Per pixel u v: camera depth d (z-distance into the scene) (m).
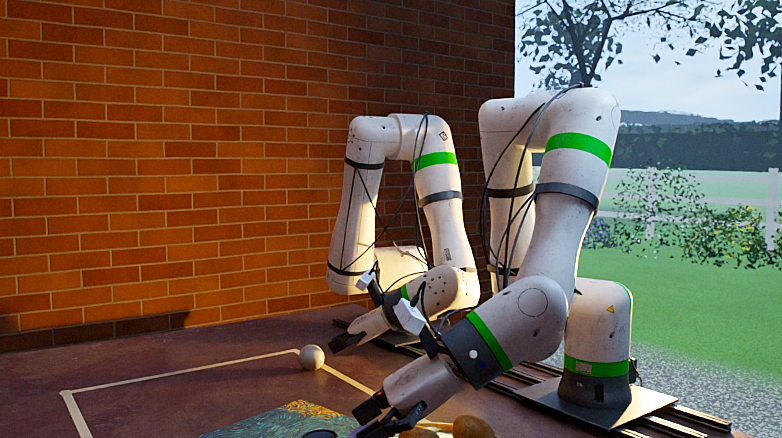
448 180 1.610
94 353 1.687
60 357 1.646
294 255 3.036
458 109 3.625
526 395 1.323
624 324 1.246
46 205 2.355
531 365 1.579
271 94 2.901
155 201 2.611
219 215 2.789
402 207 3.423
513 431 1.202
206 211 2.751
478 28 3.679
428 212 1.621
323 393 1.408
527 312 0.894
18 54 2.257
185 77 2.650
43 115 2.326
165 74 2.597
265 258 2.942
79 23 2.378
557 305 0.895
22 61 2.267
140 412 1.285
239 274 2.867
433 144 1.629
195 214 2.721
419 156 1.599
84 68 2.402
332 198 3.145
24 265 2.322
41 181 2.338
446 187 1.605
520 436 1.179
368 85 3.230
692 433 1.132
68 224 2.408
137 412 1.284
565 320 0.915
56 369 1.547
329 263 1.730
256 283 2.923
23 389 1.401
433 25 3.467
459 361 0.890
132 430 1.195
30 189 2.317
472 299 1.530
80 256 2.444
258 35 2.840
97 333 2.502
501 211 1.323
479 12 3.675
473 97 3.692
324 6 3.038
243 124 2.828
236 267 2.856
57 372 1.524
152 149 2.588
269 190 2.930
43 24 2.300
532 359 1.037
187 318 2.730
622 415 1.208
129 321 2.578
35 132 2.313
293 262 3.035
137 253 2.580
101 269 2.496
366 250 1.630
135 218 2.565
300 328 1.974
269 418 1.255
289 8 2.924
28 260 2.329
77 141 2.407
